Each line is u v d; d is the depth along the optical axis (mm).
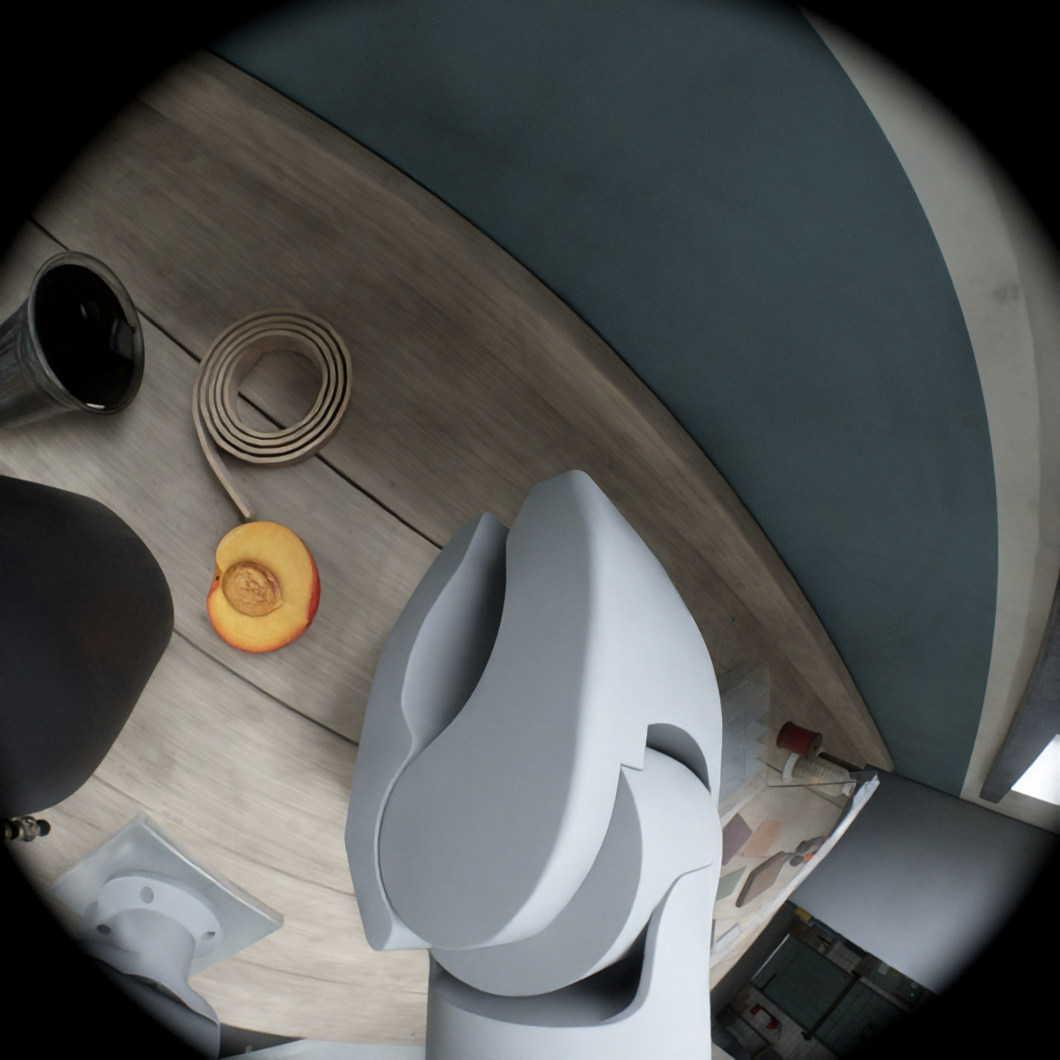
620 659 74
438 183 176
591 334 230
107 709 100
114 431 174
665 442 260
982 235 62
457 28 84
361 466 252
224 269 193
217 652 216
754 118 80
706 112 87
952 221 66
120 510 181
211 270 189
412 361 259
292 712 239
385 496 260
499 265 202
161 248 168
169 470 195
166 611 184
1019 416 94
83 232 135
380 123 144
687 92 83
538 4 69
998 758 277
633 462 307
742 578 363
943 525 171
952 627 227
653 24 64
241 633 194
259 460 200
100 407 143
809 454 213
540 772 62
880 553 234
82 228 134
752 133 86
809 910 696
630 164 123
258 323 191
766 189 102
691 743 99
